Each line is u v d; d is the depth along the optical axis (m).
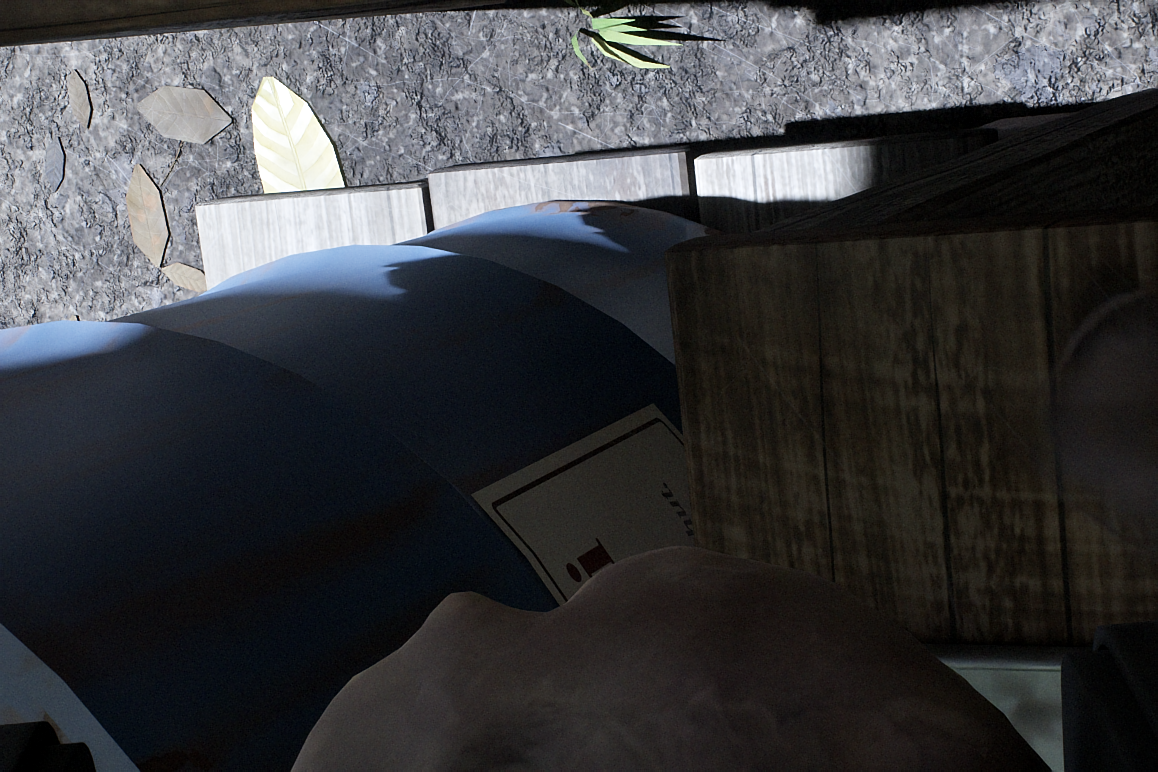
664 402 0.744
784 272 0.548
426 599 0.573
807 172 0.900
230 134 1.322
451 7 1.185
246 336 0.664
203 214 1.028
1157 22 1.084
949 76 1.132
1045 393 0.526
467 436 0.649
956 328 0.533
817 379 0.550
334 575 0.554
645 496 0.689
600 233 0.880
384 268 0.780
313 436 0.605
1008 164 0.729
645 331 0.783
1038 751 0.540
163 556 0.521
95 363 0.618
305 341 0.668
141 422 0.577
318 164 1.297
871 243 0.537
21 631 0.467
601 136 1.221
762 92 1.176
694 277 0.559
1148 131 0.904
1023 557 0.537
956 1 1.123
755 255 0.551
